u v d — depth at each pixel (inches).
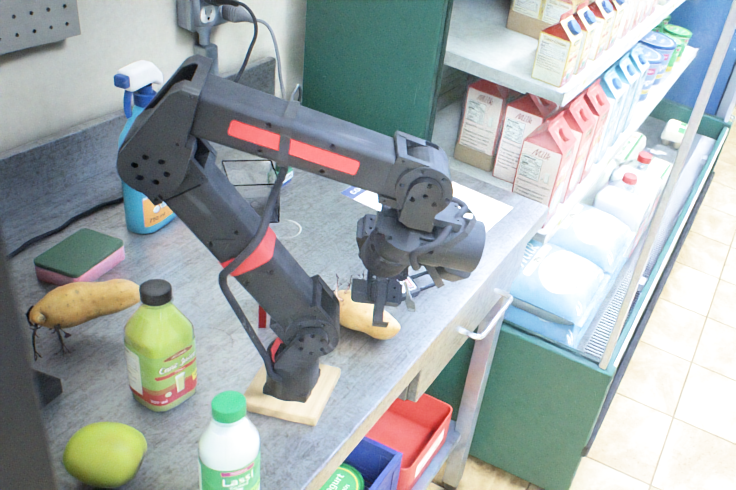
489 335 63.99
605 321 79.58
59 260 39.13
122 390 34.93
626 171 92.58
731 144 171.88
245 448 29.26
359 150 29.02
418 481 65.63
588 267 74.19
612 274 83.74
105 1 44.63
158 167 27.06
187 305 40.43
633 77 80.14
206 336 38.92
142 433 33.31
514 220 55.57
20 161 42.42
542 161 62.08
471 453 78.65
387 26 58.04
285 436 34.99
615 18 67.32
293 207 50.23
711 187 150.37
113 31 46.00
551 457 74.87
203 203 28.98
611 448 86.23
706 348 106.14
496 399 73.57
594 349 75.35
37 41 40.44
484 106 68.33
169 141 26.57
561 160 61.51
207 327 39.46
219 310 40.69
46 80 43.03
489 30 65.92
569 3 64.61
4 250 7.63
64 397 33.87
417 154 30.72
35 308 34.63
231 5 49.42
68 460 29.34
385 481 56.33
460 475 75.12
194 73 28.48
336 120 29.69
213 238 29.99
